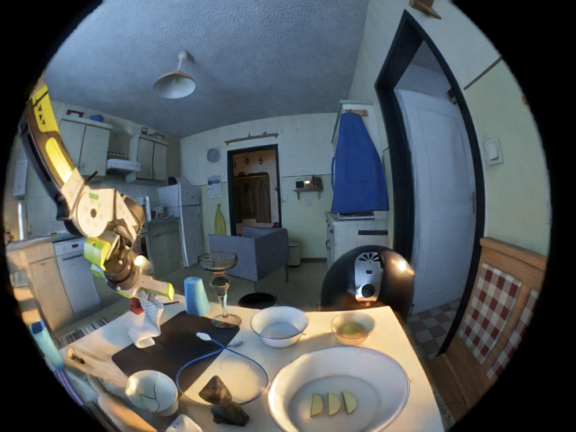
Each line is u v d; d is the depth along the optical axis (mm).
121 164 1713
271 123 3087
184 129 3067
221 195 3376
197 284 435
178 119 2588
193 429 58
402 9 264
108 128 1457
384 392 136
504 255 179
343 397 156
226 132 3271
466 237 1030
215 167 3366
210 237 2051
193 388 180
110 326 267
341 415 124
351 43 1097
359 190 1396
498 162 207
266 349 311
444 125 997
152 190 2817
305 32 1032
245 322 413
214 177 3377
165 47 921
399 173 1177
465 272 1039
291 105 2626
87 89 803
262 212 4854
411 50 550
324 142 2935
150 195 2770
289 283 2339
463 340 250
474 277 336
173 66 1259
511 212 169
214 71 1557
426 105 1017
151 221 2168
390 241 1343
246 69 1619
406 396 90
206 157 3342
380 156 1385
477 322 217
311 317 423
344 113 1368
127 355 199
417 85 1145
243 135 3208
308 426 114
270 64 1561
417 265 1156
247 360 275
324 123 2902
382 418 81
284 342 303
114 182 1952
